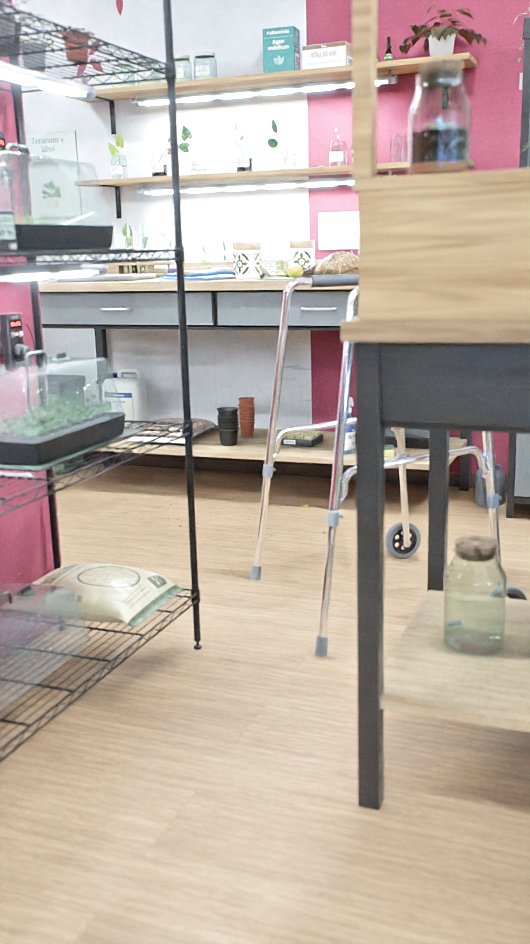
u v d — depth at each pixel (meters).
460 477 3.970
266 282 3.462
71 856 1.649
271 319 3.516
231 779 1.870
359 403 1.587
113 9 4.119
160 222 4.267
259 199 4.076
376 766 1.735
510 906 1.499
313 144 3.938
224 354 4.302
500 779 1.847
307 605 2.759
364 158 1.476
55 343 4.613
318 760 1.930
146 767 1.922
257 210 4.090
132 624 2.195
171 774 1.894
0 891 1.567
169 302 3.652
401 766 1.901
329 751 1.963
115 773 1.904
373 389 1.573
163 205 4.243
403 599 2.786
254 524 3.578
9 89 2.329
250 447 3.877
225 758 1.947
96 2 4.140
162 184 4.222
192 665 2.383
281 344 2.791
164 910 1.509
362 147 1.474
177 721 2.104
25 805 1.804
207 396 4.381
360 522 1.636
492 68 3.627
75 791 1.845
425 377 1.547
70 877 1.595
